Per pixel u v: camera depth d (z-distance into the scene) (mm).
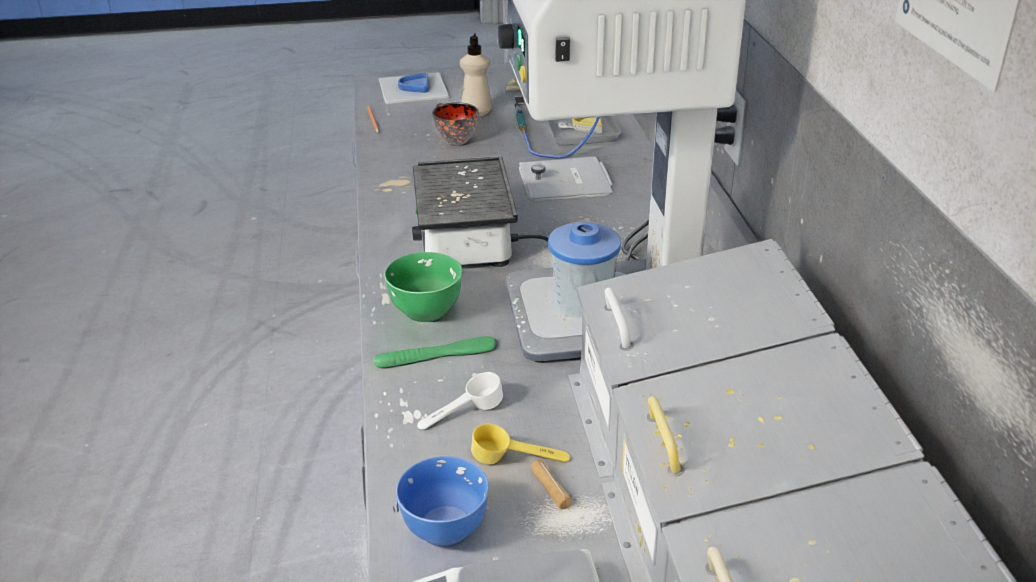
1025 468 971
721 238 1749
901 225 1166
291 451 2702
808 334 1241
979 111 1000
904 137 1150
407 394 1472
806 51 1393
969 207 1033
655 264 1588
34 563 2391
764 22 1534
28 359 3061
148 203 3881
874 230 1233
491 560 1209
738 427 1136
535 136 2203
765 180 1577
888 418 1101
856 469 1053
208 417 2823
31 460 2688
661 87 1320
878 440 1079
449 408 1417
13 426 2804
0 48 5349
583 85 1303
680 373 1229
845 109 1291
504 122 2267
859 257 1280
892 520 992
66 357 3067
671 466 1094
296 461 2669
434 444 1381
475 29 5484
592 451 1362
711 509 1048
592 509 1274
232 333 3158
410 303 1576
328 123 4478
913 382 1172
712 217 1788
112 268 3490
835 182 1329
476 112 2139
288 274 3440
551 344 1531
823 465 1066
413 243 1830
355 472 2631
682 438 1139
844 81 1286
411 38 5381
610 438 1323
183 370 3004
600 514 1267
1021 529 987
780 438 1109
